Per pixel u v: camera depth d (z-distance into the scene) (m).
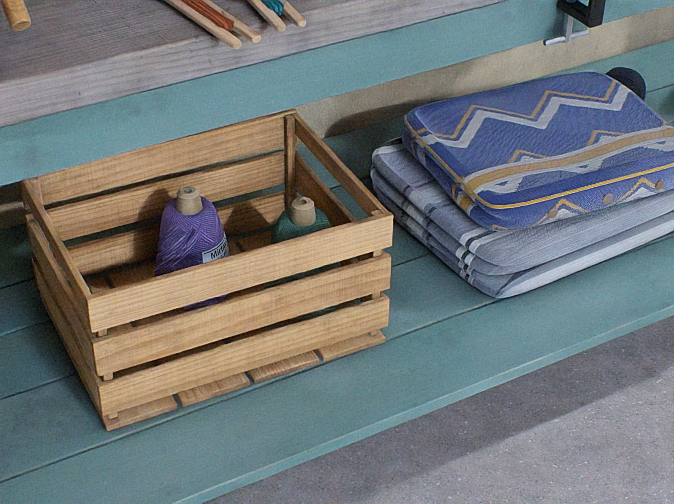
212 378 1.539
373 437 1.790
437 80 2.173
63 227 1.652
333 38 1.137
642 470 1.746
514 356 1.627
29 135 1.084
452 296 1.724
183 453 1.482
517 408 1.841
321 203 1.706
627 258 1.799
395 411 1.543
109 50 1.045
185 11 1.088
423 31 1.243
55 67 1.021
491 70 2.224
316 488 1.711
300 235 1.579
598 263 1.794
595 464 1.754
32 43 1.053
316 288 1.536
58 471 1.456
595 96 1.892
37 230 1.605
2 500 1.420
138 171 1.657
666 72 2.242
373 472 1.736
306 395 1.563
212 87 1.153
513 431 1.803
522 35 1.313
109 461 1.470
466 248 1.716
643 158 1.747
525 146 1.780
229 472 1.458
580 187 1.701
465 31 1.270
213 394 1.554
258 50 1.103
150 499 1.424
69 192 1.627
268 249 1.468
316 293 1.541
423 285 1.743
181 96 1.141
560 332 1.667
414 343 1.645
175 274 1.427
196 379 1.528
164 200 1.702
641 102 1.877
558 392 1.869
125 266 1.768
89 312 1.399
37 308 1.691
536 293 1.732
